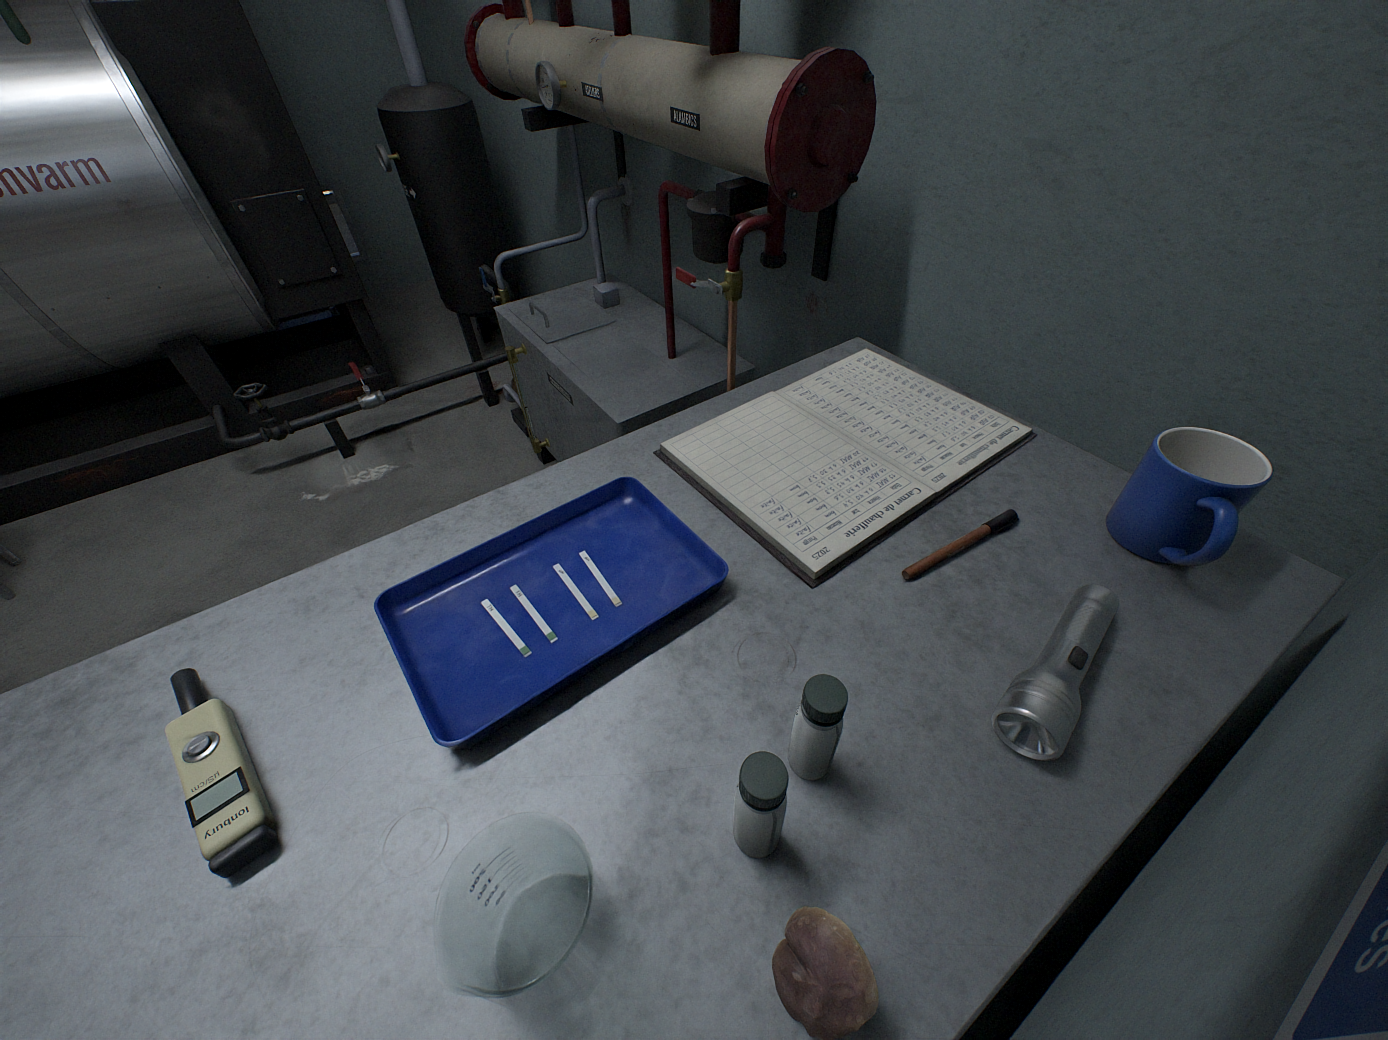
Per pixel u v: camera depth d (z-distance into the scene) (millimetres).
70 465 1952
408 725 437
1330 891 188
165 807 401
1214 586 508
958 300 997
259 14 2381
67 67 1463
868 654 469
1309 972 164
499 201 2607
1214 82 649
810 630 487
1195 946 234
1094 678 449
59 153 1481
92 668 481
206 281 1780
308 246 1933
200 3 1539
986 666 459
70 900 365
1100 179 766
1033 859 364
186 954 343
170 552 1825
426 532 581
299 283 1985
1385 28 551
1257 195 658
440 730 420
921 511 579
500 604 510
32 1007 329
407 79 2745
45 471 1933
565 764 413
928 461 621
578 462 654
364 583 536
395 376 2543
